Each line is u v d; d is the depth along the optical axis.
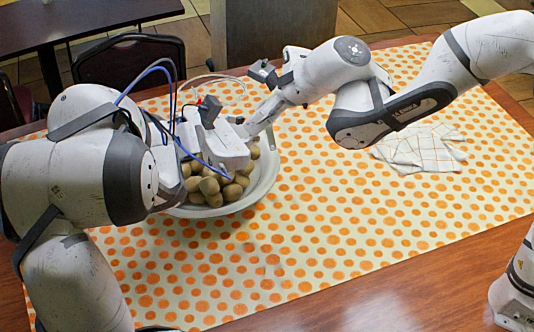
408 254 1.393
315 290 1.286
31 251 0.523
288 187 1.481
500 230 1.492
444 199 1.532
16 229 0.537
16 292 1.144
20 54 1.821
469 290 1.351
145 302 1.193
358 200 1.486
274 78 1.118
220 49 2.525
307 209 1.441
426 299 1.317
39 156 0.529
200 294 1.232
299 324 1.226
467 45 0.882
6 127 1.749
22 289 1.153
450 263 1.396
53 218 0.528
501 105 1.866
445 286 1.349
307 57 1.017
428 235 1.441
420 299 1.315
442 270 1.379
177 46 1.740
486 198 1.558
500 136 1.748
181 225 1.349
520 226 1.512
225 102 1.676
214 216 1.266
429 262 1.389
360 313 1.267
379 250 1.388
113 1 2.094
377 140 1.034
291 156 1.559
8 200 0.523
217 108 1.046
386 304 1.293
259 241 1.353
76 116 0.590
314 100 1.082
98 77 1.707
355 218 1.444
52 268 0.517
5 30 1.894
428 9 3.852
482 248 1.442
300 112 1.688
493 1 4.118
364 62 0.985
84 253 0.543
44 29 1.915
